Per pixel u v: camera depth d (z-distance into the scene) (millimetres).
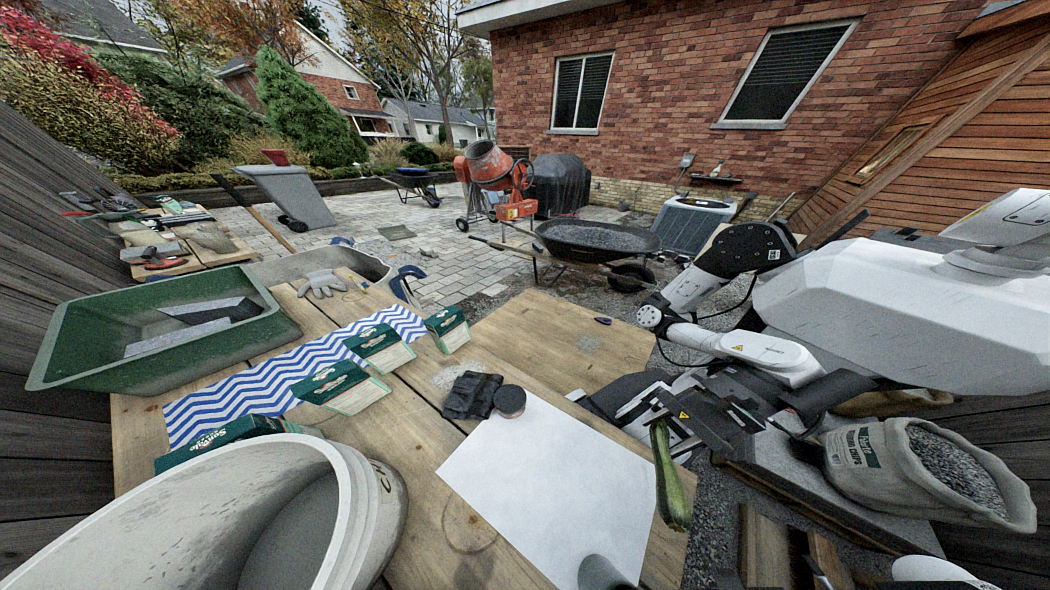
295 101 5086
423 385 545
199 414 470
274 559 313
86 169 2583
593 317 1822
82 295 778
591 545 339
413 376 564
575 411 507
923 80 2344
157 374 475
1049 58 1401
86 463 431
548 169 3290
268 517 339
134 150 3615
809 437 859
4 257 704
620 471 417
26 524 328
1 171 1149
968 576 210
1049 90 1455
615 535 348
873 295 288
